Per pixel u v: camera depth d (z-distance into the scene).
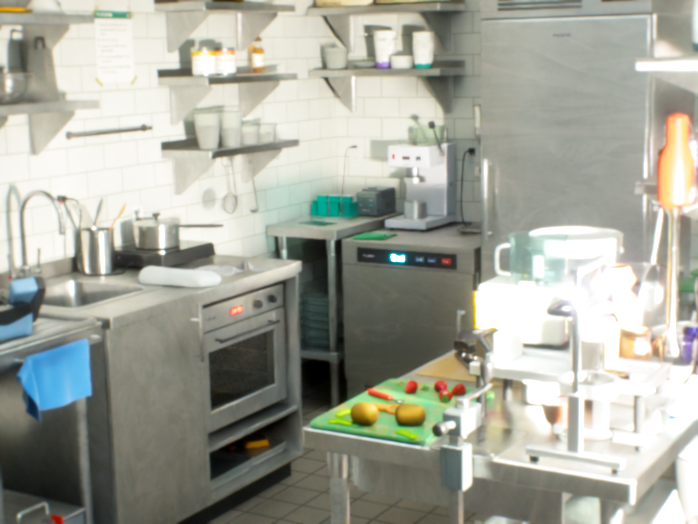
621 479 2.303
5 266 4.358
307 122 6.030
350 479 4.901
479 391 2.507
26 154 4.408
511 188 5.074
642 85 4.722
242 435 4.543
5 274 4.333
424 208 5.784
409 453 2.530
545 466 2.383
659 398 2.620
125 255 4.698
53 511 3.788
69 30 4.552
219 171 5.428
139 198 4.970
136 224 4.738
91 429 3.941
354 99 6.184
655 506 3.882
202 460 4.323
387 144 6.131
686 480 3.704
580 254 3.472
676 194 3.000
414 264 5.364
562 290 3.255
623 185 4.826
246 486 4.683
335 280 5.662
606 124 4.821
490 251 5.171
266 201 5.767
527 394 2.798
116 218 4.594
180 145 5.168
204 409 4.311
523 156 5.023
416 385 2.864
